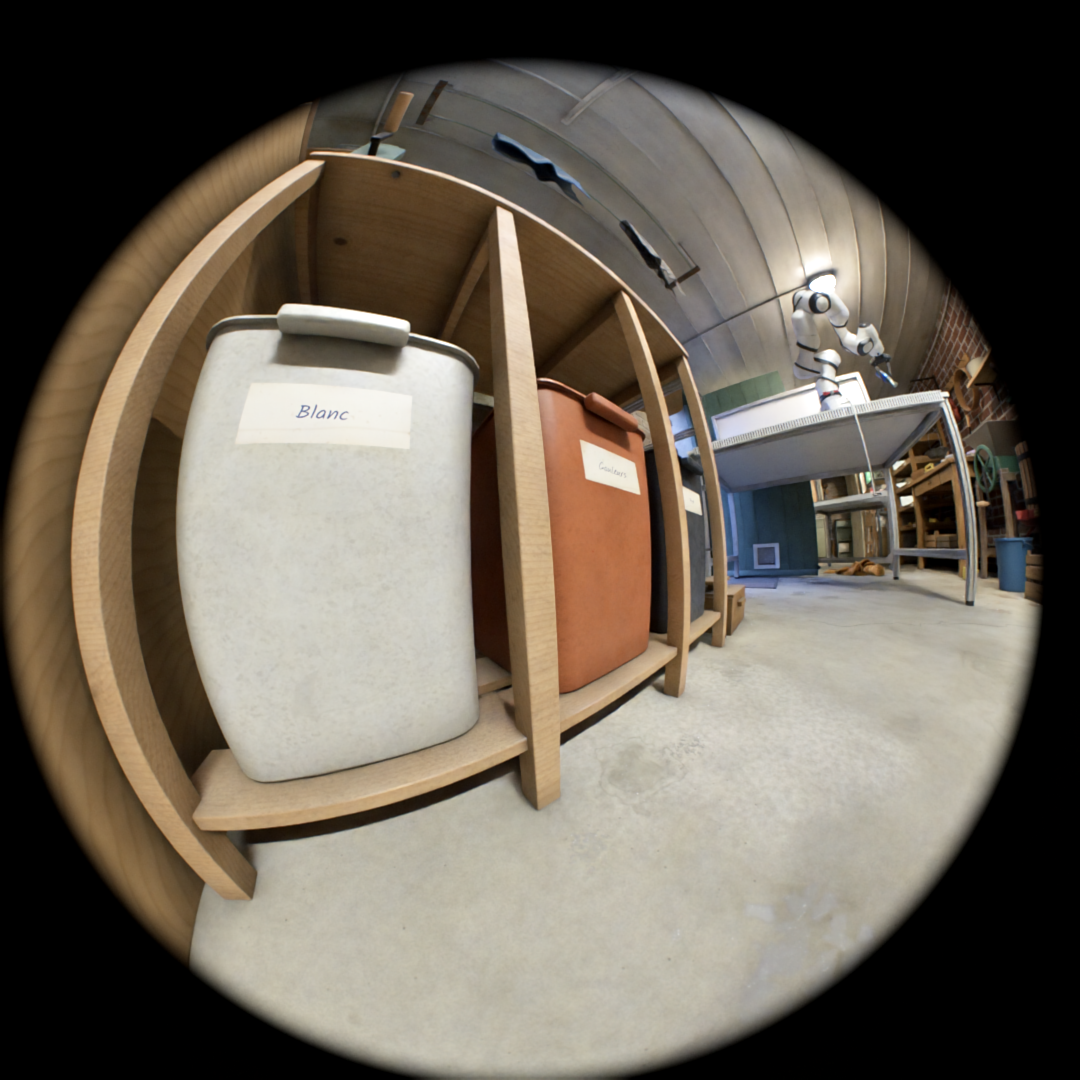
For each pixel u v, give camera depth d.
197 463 0.075
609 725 0.303
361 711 0.140
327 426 0.120
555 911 0.082
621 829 0.145
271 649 0.109
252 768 0.090
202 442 0.075
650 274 0.836
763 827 0.097
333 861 0.099
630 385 0.633
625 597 0.298
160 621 0.092
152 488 0.080
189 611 0.079
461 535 0.187
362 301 0.284
